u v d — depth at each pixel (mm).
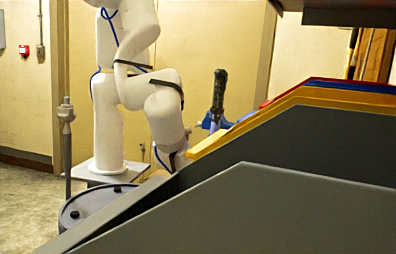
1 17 3207
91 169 1082
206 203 84
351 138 195
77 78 3246
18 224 2434
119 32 970
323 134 201
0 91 3450
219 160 228
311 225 75
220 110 1450
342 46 2306
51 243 146
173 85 714
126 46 752
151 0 799
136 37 758
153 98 694
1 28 3225
